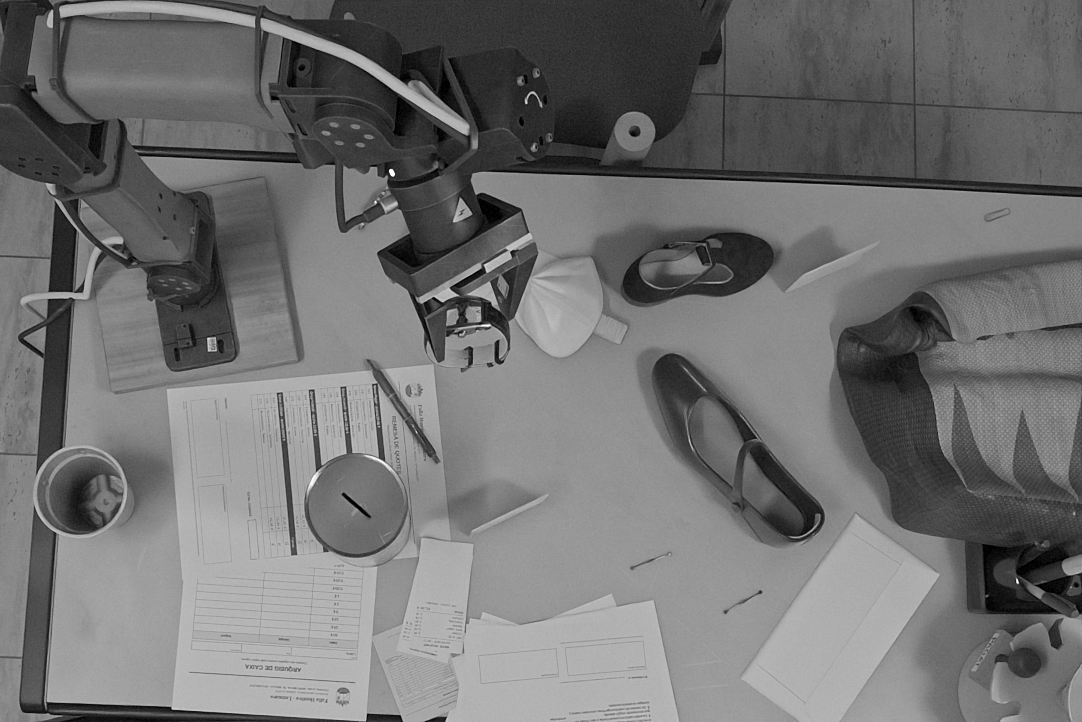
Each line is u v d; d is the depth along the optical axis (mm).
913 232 1170
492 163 710
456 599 1131
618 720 1119
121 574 1135
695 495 1144
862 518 1140
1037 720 1027
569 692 1121
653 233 1169
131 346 1140
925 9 1971
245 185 1156
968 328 1091
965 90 1958
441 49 683
